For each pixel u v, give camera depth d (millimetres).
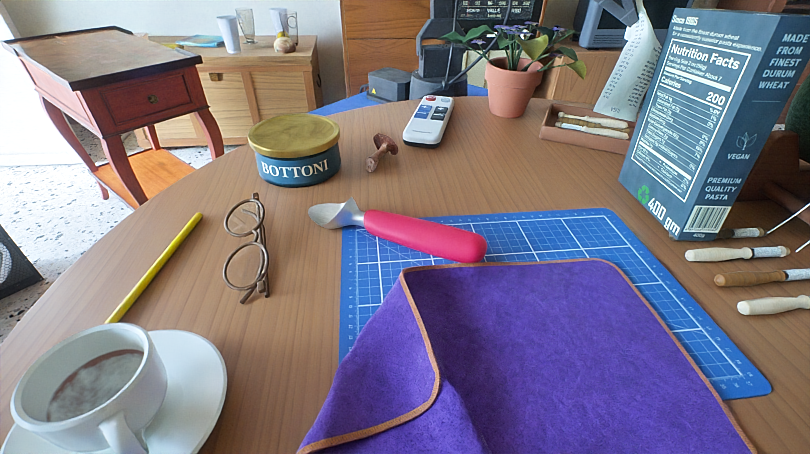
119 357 236
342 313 308
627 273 350
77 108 1158
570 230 398
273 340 289
